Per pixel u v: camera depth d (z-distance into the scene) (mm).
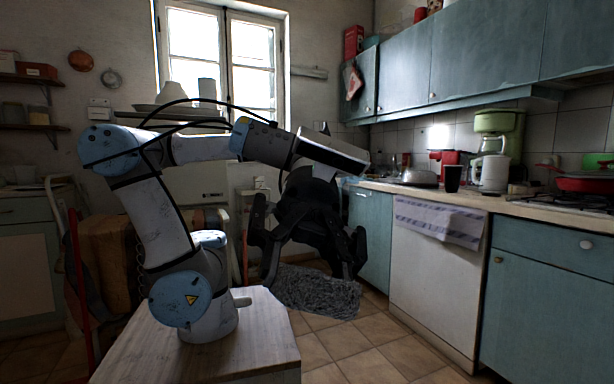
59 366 1355
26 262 1503
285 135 415
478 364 1302
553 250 970
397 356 1427
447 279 1380
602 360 869
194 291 410
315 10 2442
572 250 922
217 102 400
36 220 1499
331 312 194
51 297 1570
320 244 292
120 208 2021
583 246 872
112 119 1930
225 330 559
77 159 1878
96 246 1185
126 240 1232
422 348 1486
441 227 1351
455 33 1532
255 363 486
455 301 1345
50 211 1518
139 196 400
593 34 1022
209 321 542
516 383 1111
